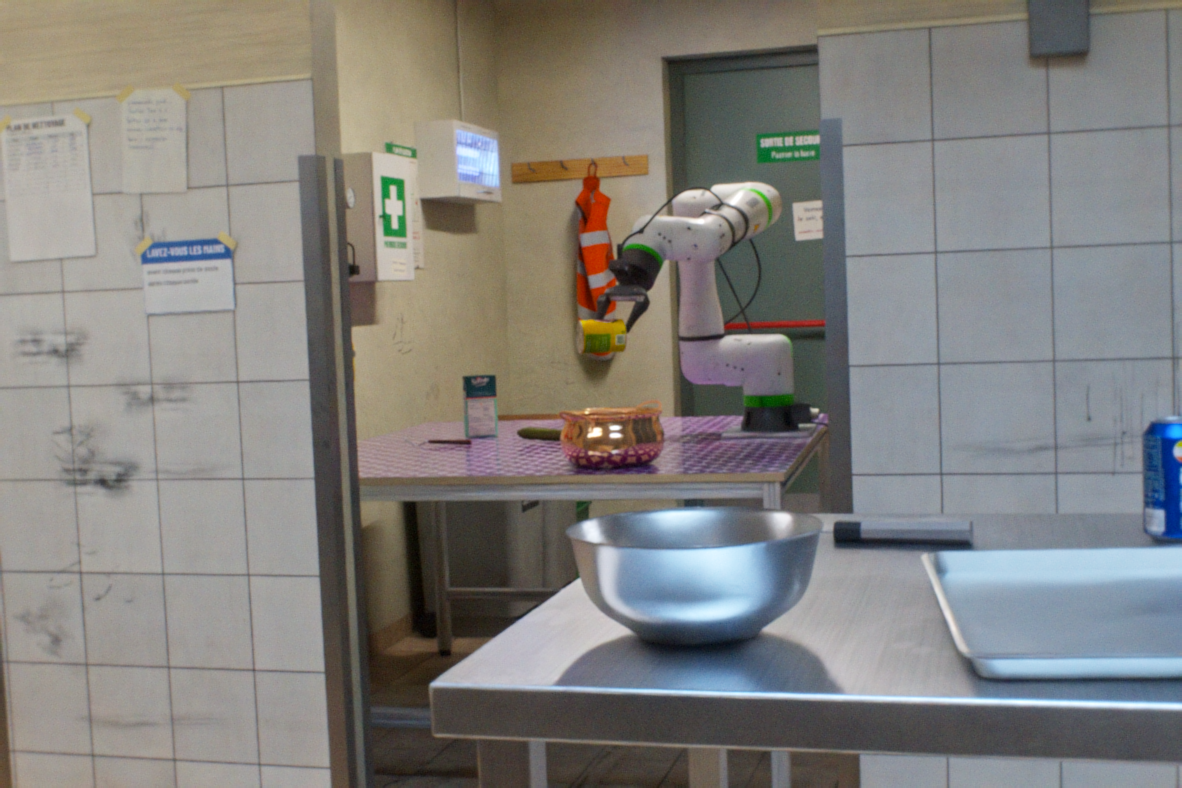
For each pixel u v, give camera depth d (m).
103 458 3.187
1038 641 1.100
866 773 2.806
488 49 6.181
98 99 3.128
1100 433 2.653
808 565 1.137
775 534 1.240
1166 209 2.597
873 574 1.393
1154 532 1.494
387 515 5.078
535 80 6.241
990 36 2.653
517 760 1.075
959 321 2.703
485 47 6.146
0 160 3.201
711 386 6.296
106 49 3.118
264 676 3.123
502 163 6.304
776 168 6.159
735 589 1.092
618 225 6.193
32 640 3.267
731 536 1.263
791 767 3.618
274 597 3.104
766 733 1.000
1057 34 2.581
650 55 6.106
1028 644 1.092
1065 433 2.669
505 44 6.264
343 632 3.082
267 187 3.041
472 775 3.654
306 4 2.993
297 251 3.034
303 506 3.071
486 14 6.166
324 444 3.047
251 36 3.030
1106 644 1.082
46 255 3.182
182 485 3.141
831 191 2.745
